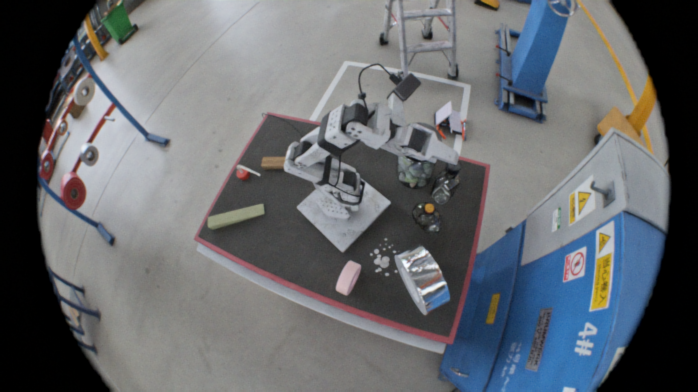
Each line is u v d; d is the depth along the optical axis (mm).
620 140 356
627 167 329
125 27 3668
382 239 606
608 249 325
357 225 616
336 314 565
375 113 362
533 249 661
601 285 313
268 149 761
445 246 582
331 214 619
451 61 1861
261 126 808
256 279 618
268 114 826
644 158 329
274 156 747
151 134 2069
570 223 495
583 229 434
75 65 4273
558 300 444
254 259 613
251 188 706
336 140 365
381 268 576
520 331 556
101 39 4475
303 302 583
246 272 628
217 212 683
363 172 692
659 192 286
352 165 705
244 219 660
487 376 593
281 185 700
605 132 1417
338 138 361
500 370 556
